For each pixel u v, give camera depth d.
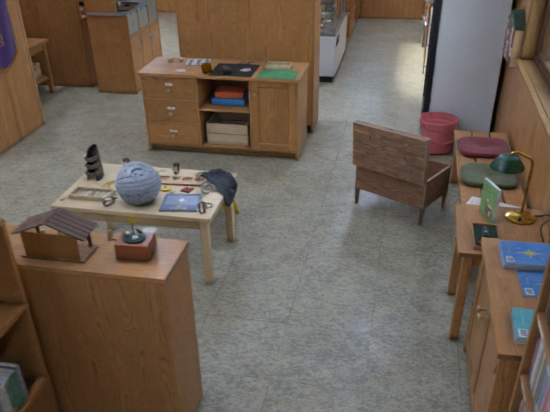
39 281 2.512
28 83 5.970
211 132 5.541
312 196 4.893
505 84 5.318
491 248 2.913
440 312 3.640
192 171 4.152
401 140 4.191
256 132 5.397
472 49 5.338
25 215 4.689
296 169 5.315
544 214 3.398
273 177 5.189
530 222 3.315
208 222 3.618
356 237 4.362
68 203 3.790
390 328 3.523
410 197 4.429
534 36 4.585
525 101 4.378
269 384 3.162
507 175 4.179
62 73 7.254
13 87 5.747
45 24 6.974
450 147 5.555
